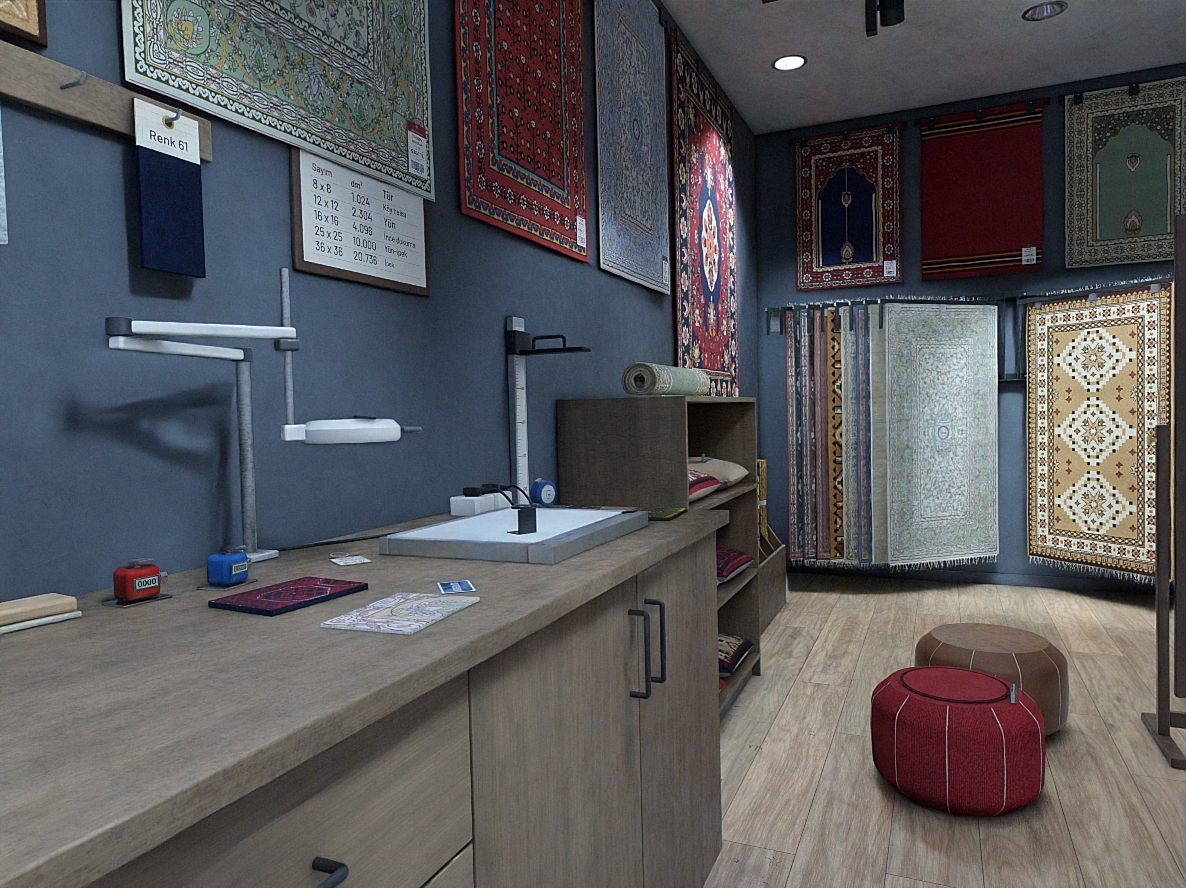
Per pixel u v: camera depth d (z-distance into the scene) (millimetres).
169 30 1278
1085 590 4708
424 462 1925
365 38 1714
